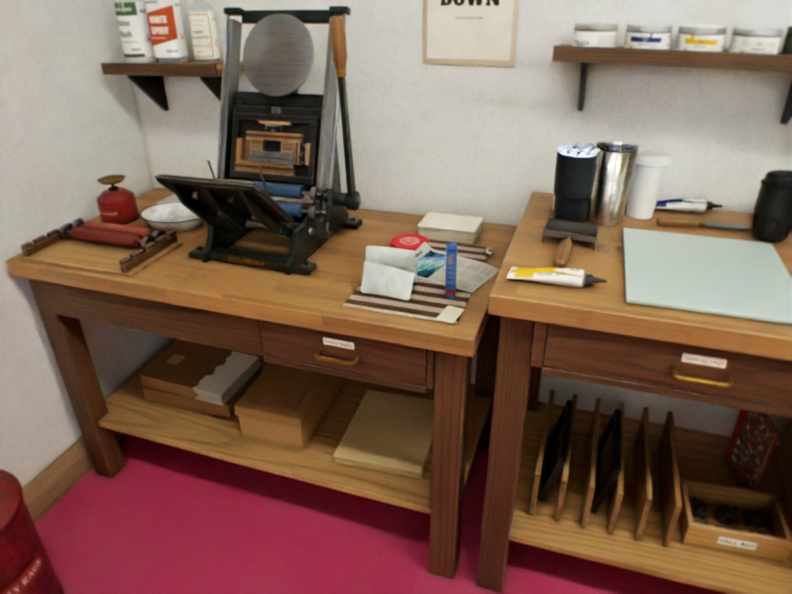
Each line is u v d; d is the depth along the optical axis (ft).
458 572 5.031
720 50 3.946
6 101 4.715
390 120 5.293
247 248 4.931
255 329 4.307
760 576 4.187
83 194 5.617
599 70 4.549
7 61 4.666
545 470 5.086
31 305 5.241
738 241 4.022
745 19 4.080
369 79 5.181
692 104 4.443
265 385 5.567
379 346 3.998
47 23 4.953
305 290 4.261
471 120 5.057
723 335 3.125
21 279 5.105
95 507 5.697
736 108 4.356
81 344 5.384
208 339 4.519
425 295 4.132
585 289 3.515
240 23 4.750
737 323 3.150
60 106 5.216
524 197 5.218
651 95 4.509
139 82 5.551
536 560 5.118
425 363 3.943
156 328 4.658
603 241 4.131
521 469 5.185
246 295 4.209
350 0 4.917
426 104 5.120
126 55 5.430
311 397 5.416
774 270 3.626
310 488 5.895
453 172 5.326
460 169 5.292
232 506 5.702
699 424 5.681
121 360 6.442
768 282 3.487
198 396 5.721
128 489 5.901
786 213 3.892
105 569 5.085
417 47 4.920
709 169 4.614
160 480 6.006
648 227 4.345
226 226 4.718
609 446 5.411
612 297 3.424
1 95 4.665
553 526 4.639
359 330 3.920
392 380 4.107
